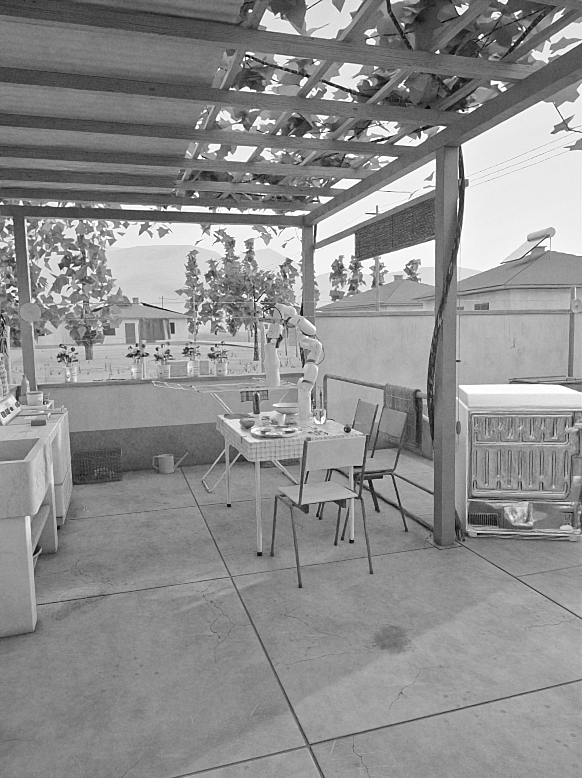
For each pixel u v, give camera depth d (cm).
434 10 241.6
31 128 327.3
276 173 433.1
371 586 315.1
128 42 250.8
